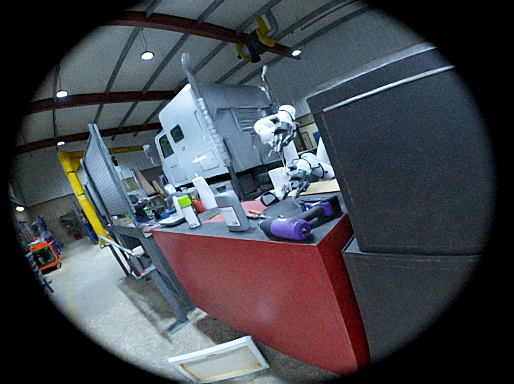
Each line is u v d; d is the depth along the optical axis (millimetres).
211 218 1241
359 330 648
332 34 6634
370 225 455
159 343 1408
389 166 385
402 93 324
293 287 669
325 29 6276
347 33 6326
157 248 1677
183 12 3954
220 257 918
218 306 1220
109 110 7774
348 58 6691
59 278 3730
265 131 1062
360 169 424
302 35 6505
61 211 9354
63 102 5468
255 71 8649
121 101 6692
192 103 3904
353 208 467
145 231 1786
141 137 12786
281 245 625
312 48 7283
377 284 483
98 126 8978
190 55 5935
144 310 1941
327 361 728
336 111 409
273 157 4570
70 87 5168
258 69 8520
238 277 886
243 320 1066
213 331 1433
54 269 4612
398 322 478
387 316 495
